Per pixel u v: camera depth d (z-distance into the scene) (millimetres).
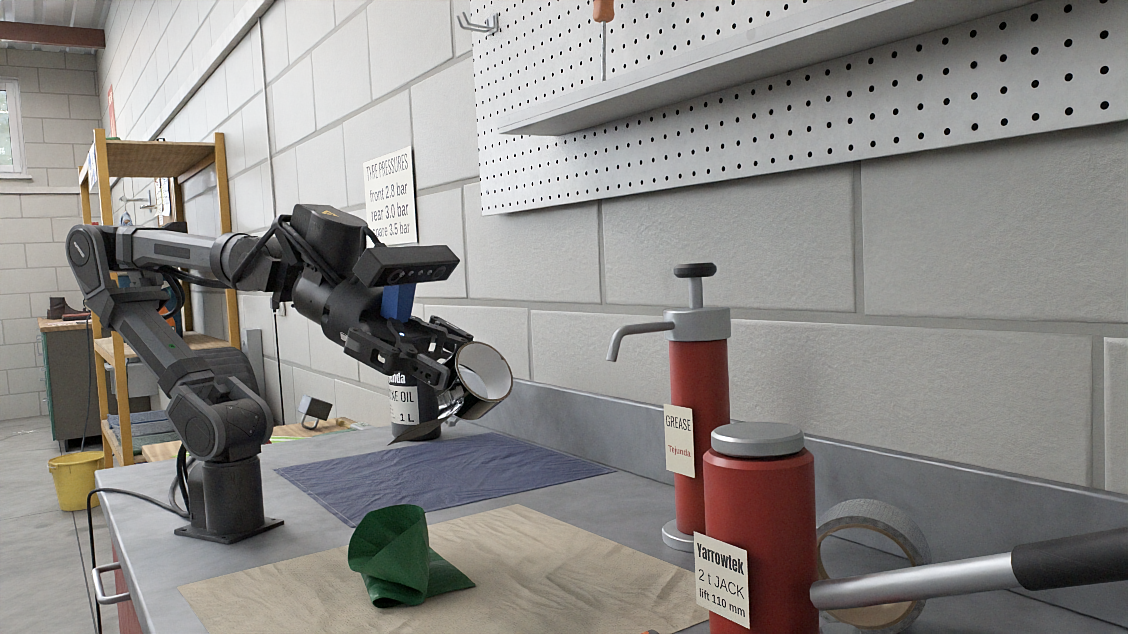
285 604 778
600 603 744
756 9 910
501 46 1384
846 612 674
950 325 777
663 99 1003
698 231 1053
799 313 928
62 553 3818
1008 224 721
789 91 880
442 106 1650
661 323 853
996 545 732
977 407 759
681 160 1032
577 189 1229
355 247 890
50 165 7808
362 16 1981
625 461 1189
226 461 980
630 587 776
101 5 6620
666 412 888
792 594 539
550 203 1295
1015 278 720
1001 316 733
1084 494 666
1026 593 713
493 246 1518
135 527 1045
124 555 946
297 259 895
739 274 999
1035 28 665
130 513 1109
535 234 1390
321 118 2304
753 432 560
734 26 939
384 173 1926
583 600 752
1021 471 729
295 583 829
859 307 860
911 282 805
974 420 762
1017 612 686
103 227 1041
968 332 761
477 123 1477
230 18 3131
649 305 1152
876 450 831
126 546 973
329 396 2451
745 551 532
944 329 781
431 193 1732
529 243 1409
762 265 967
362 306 853
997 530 730
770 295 960
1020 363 723
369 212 2030
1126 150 640
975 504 745
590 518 989
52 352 6032
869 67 796
